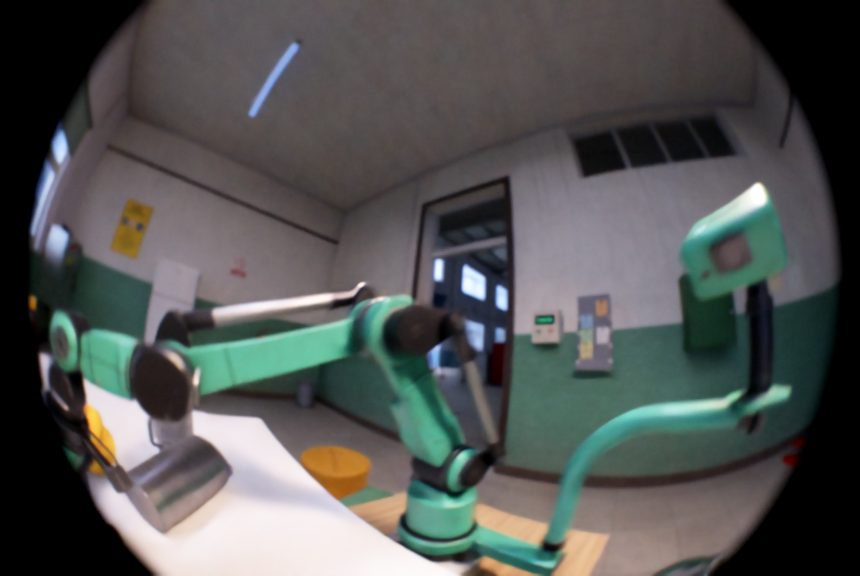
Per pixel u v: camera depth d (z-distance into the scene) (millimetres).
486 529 233
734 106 740
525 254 2081
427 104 2140
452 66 1684
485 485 1441
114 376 55
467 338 237
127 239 1438
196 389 105
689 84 981
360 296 264
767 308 69
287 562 112
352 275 3613
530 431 1629
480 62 1611
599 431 182
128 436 133
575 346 1632
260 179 3082
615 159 2529
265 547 121
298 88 1829
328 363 3453
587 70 1420
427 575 141
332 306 251
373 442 2194
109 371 53
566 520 161
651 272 1392
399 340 200
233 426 427
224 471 195
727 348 861
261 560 96
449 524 209
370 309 221
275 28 1083
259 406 2428
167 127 1665
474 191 2609
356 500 630
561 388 1602
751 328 85
